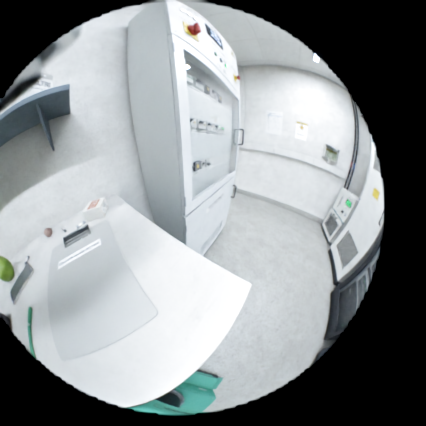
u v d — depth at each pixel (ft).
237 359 0.822
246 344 1.097
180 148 1.045
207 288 0.481
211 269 0.572
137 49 0.485
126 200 1.875
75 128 0.852
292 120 2.818
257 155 5.285
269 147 4.439
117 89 0.954
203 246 2.921
